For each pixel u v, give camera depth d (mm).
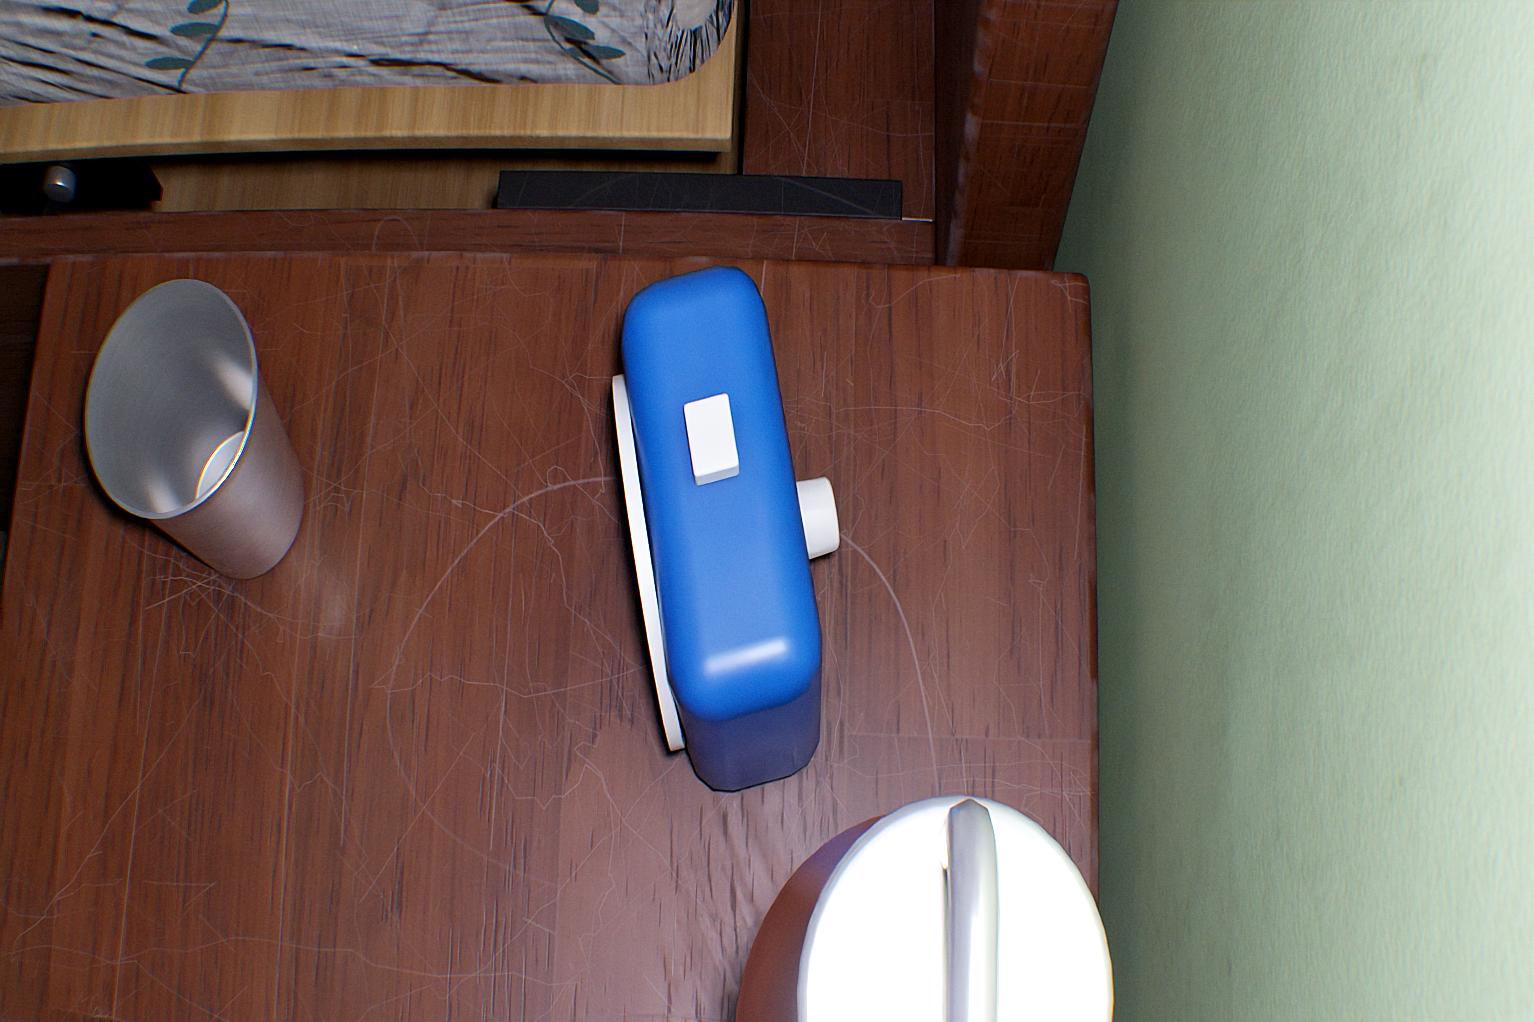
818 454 529
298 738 508
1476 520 232
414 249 689
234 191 1039
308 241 691
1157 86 488
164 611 519
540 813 501
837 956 225
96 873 497
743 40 1058
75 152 696
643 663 513
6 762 507
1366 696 283
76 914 494
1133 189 529
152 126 693
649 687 511
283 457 496
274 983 488
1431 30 250
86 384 540
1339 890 293
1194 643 428
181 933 492
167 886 496
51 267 553
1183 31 449
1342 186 302
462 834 500
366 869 497
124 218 697
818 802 501
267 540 503
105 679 514
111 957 490
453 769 505
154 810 502
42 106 698
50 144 693
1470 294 235
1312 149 322
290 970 490
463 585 520
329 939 492
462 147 696
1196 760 420
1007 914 226
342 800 503
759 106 707
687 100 688
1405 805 259
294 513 516
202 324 479
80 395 539
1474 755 229
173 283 463
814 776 503
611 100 689
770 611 415
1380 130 278
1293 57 336
